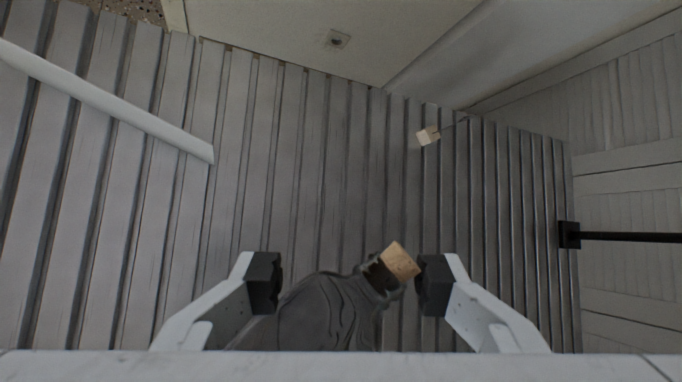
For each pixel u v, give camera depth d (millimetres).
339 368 63
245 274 100
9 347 272
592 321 923
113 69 330
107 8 1043
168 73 352
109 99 260
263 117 393
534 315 561
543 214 606
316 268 406
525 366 65
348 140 445
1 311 272
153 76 345
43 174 295
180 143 316
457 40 941
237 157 373
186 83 359
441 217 496
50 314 286
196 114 360
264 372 62
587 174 990
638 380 62
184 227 340
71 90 286
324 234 409
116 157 322
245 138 392
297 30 1031
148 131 324
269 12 954
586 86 1025
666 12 851
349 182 434
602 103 972
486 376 62
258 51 1169
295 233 394
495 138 580
